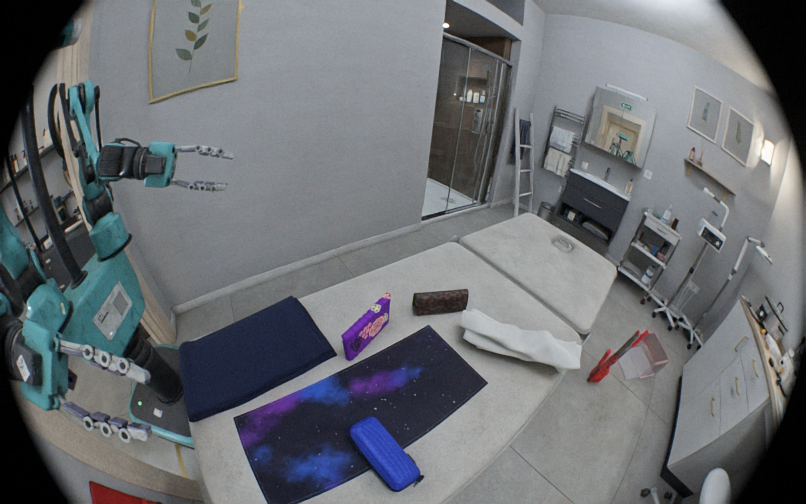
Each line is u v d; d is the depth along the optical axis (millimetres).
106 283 372
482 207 2927
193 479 537
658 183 1512
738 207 709
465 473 379
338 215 1765
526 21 1578
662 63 890
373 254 2019
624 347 948
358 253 2014
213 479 276
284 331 606
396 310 733
